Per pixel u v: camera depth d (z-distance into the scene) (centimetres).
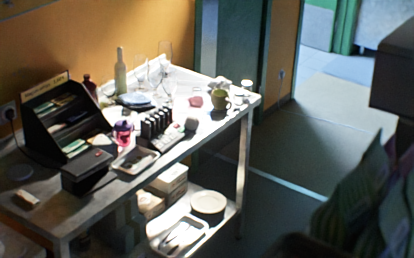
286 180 421.7
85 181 258.2
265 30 440.9
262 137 465.7
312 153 449.9
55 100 284.1
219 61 408.6
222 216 349.6
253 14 425.0
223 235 373.7
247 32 426.1
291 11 466.5
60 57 291.1
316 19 586.0
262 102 472.6
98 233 331.8
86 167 250.8
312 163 439.4
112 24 312.7
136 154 276.4
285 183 418.7
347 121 488.7
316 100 515.4
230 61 420.0
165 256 321.3
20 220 242.0
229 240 370.2
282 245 114.8
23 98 270.5
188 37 369.5
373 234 111.2
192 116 292.8
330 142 462.8
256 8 425.7
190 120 291.7
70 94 289.1
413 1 540.9
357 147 458.2
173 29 355.1
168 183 349.7
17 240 236.1
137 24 328.2
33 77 281.6
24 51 272.6
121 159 272.7
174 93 325.3
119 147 282.1
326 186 417.4
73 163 252.8
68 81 290.2
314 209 396.8
